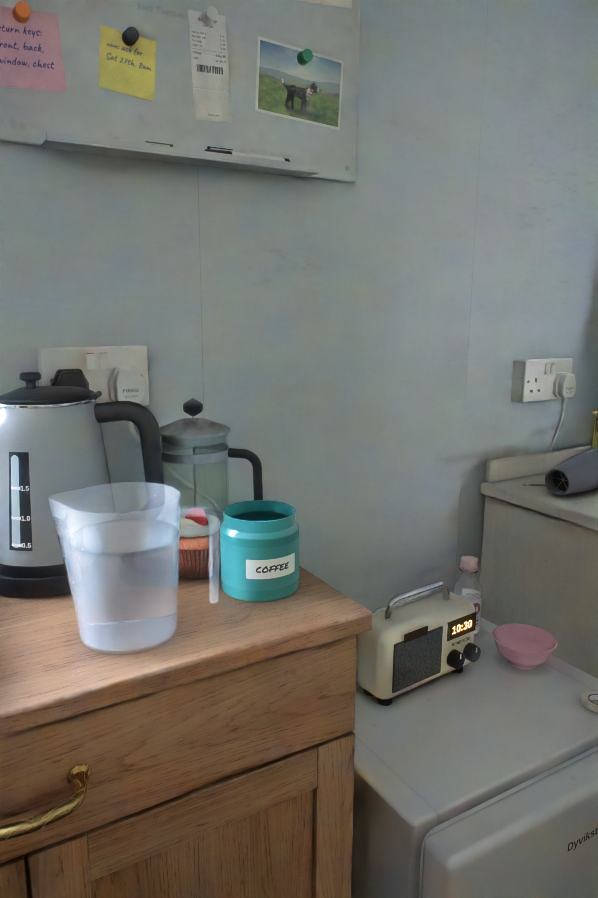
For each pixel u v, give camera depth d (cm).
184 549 78.9
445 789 84.4
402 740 93.8
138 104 92.3
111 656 62.8
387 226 117.6
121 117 91.5
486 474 137.0
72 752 58.9
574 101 135.0
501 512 134.9
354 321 117.7
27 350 91.5
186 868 68.3
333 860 77.7
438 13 115.1
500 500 134.8
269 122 102.4
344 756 75.6
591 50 134.8
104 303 95.6
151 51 91.8
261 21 98.9
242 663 64.8
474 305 131.3
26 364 91.8
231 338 106.5
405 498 131.2
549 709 101.2
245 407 109.9
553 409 148.6
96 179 92.1
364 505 126.3
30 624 69.0
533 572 129.4
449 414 133.1
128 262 96.3
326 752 74.1
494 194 128.7
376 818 85.2
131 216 95.3
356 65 108.1
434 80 117.1
